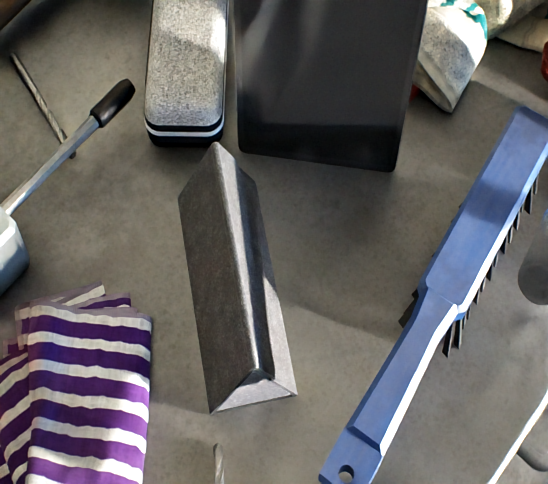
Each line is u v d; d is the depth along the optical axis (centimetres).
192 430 60.7
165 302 64.9
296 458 59.9
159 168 70.0
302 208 68.4
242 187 65.6
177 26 70.5
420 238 67.3
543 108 72.5
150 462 59.7
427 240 67.2
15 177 69.7
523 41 75.1
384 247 66.9
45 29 76.2
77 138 67.4
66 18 76.8
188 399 61.7
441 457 59.9
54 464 56.8
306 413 61.2
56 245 67.0
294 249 66.8
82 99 73.0
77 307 64.0
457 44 71.2
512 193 61.1
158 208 68.4
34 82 73.7
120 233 67.5
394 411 54.2
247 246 62.4
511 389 62.0
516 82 73.7
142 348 61.9
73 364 60.7
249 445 60.3
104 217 68.1
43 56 74.9
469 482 59.2
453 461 59.8
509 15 73.5
